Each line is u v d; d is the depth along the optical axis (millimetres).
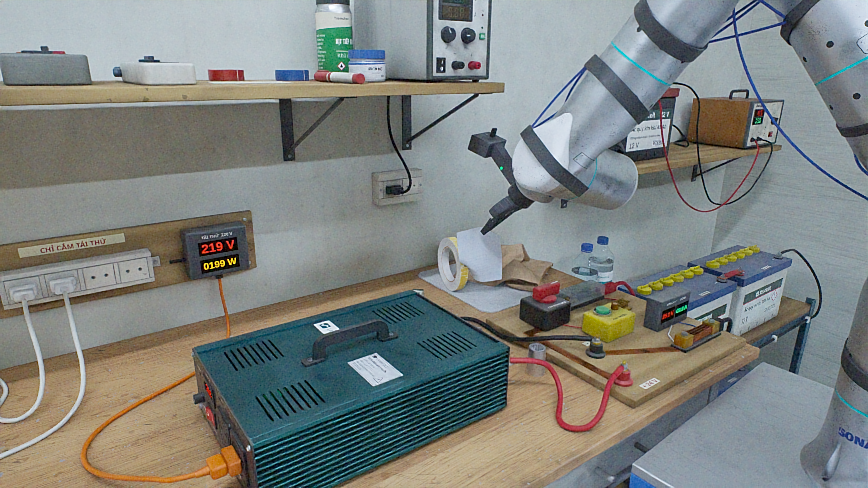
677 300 1041
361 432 660
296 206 1153
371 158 1229
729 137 1779
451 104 1320
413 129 1274
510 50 1384
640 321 1073
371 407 658
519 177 854
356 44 1083
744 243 2178
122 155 941
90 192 927
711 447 794
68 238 914
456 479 680
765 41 1991
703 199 2149
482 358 754
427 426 724
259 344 788
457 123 1345
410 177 1171
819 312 2003
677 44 701
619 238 1880
